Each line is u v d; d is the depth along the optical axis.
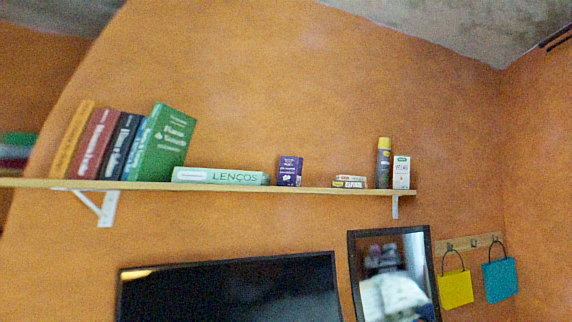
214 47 0.254
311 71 0.533
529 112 1.200
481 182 1.180
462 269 0.933
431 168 0.953
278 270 0.320
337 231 0.552
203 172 0.205
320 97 0.564
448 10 0.852
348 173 0.632
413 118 0.914
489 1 0.856
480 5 0.869
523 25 1.062
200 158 0.230
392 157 0.802
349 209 0.609
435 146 0.992
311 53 0.530
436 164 0.979
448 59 1.122
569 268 0.911
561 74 1.075
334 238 0.536
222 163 0.278
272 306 0.278
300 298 0.345
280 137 0.434
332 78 0.606
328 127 0.586
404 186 0.735
